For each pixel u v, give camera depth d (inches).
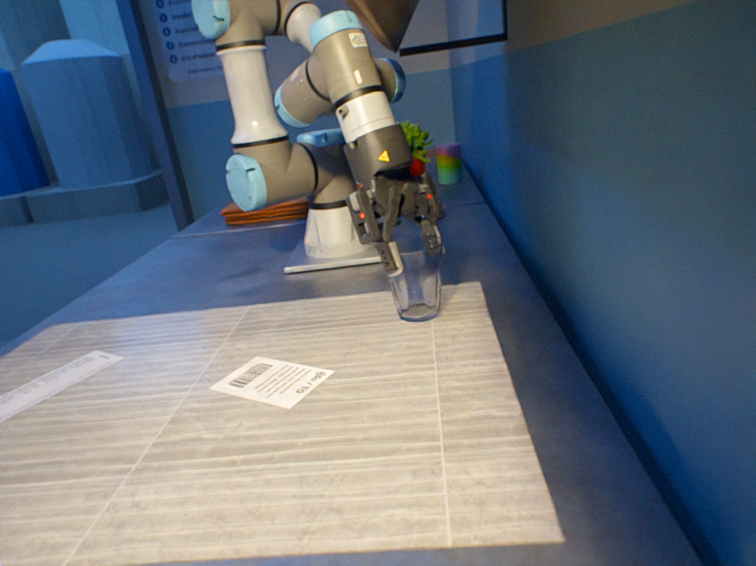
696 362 13.71
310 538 14.79
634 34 15.50
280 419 20.41
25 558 15.56
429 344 24.52
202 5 30.56
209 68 92.59
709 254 12.54
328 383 22.44
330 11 88.46
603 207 19.58
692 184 13.00
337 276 35.29
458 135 86.46
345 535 14.72
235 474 17.75
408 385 21.47
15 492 18.46
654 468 17.28
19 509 17.60
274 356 25.45
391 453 17.68
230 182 34.53
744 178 10.91
